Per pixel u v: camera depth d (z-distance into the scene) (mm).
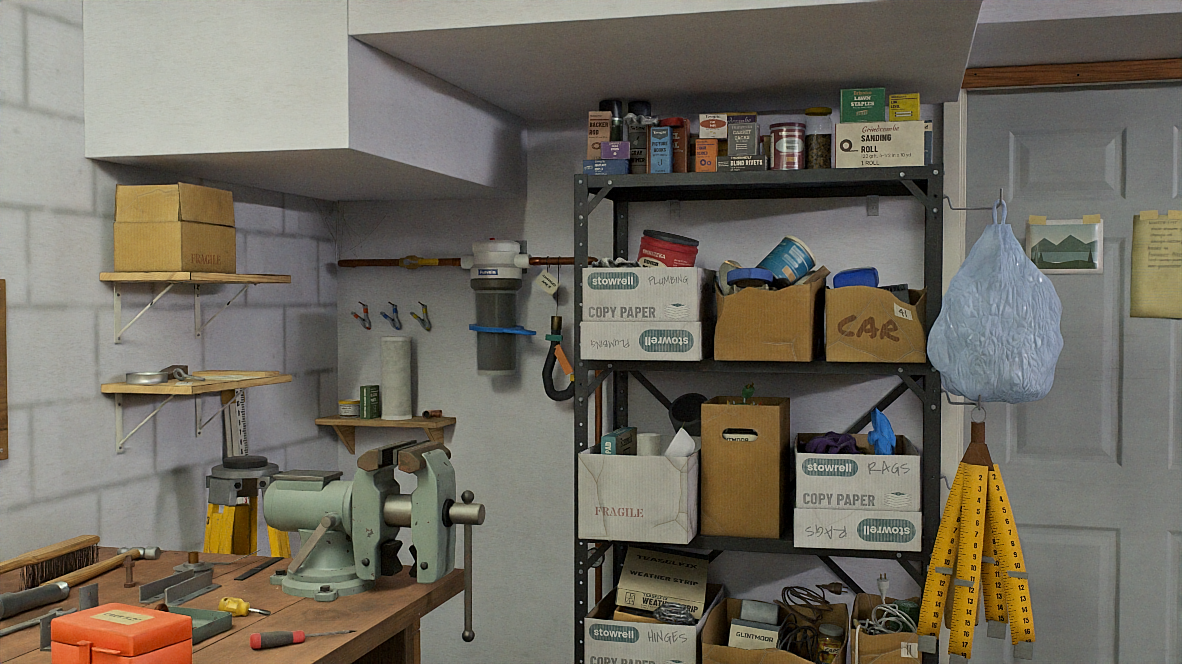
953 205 3194
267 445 3300
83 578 2206
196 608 2033
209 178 2987
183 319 2912
